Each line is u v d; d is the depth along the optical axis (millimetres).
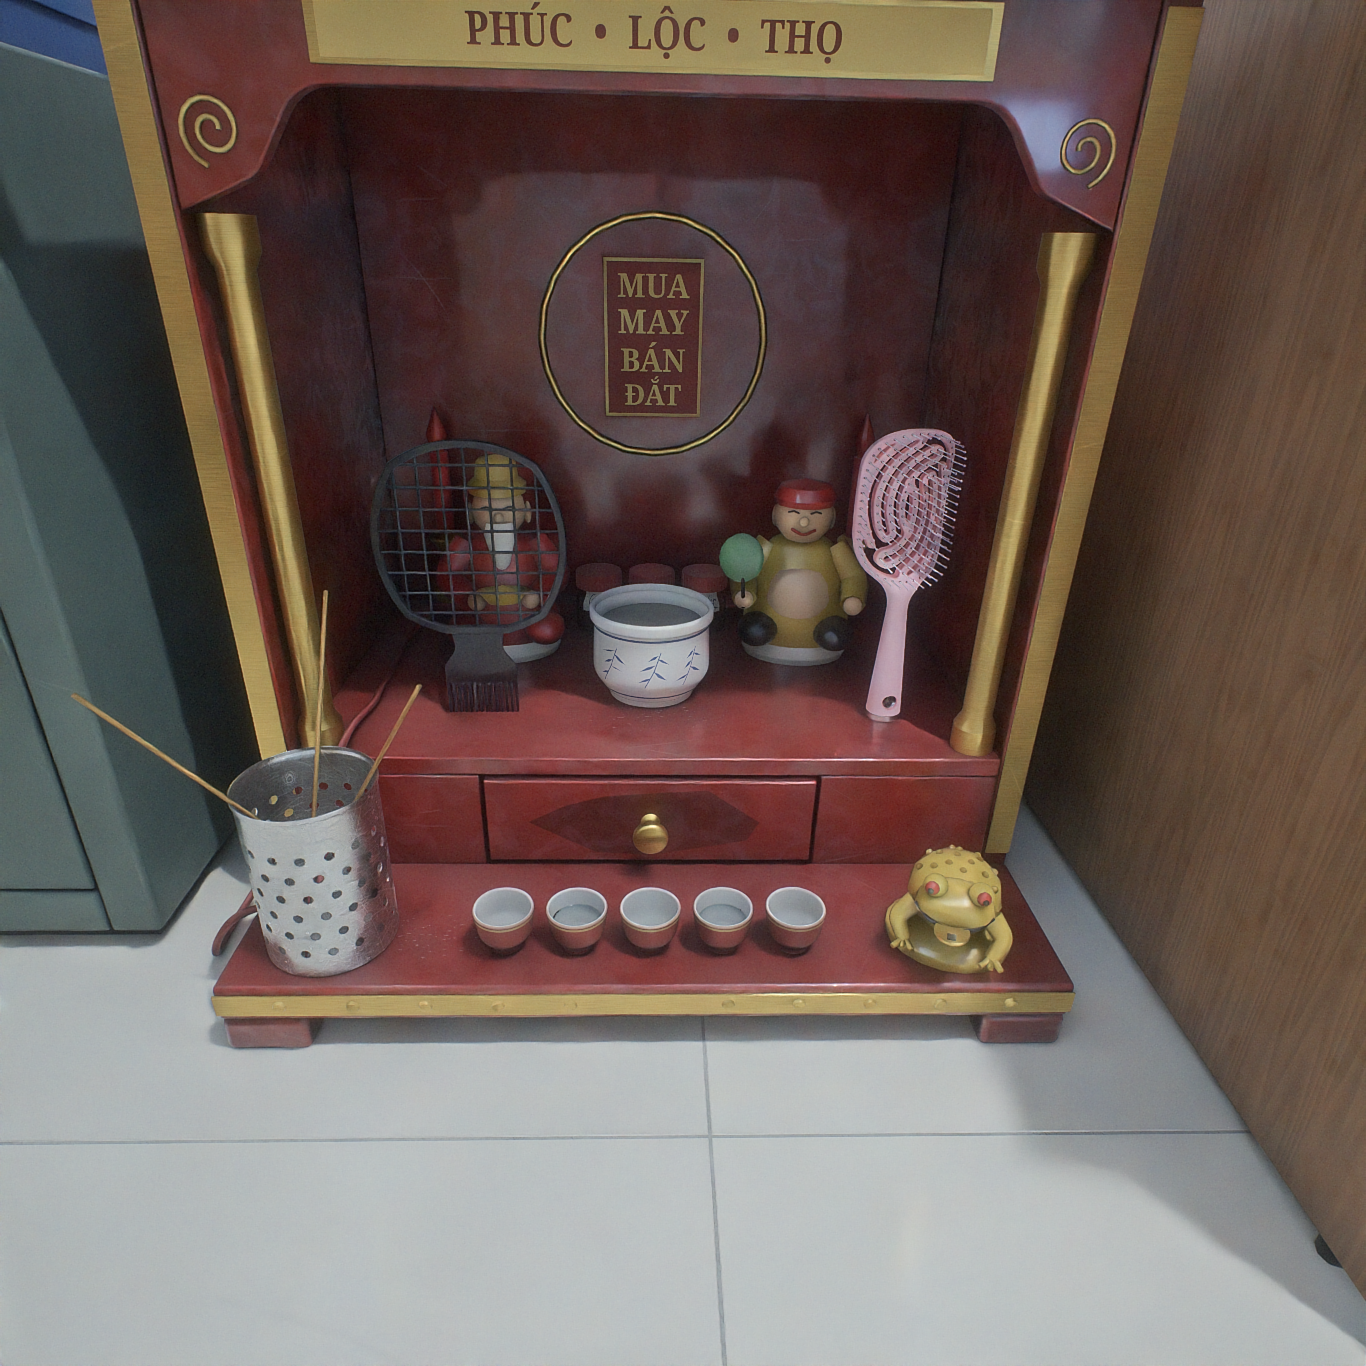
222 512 594
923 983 620
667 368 886
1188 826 641
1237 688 588
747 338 876
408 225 824
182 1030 645
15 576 571
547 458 924
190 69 487
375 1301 483
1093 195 525
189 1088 601
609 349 877
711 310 863
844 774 702
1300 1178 529
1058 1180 554
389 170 804
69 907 692
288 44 483
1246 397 581
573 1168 555
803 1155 566
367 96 778
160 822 703
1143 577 701
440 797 702
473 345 872
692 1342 468
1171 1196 546
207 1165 552
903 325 874
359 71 489
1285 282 546
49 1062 618
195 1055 626
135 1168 549
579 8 477
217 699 795
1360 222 489
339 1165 553
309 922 590
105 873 679
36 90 557
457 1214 527
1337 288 505
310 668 661
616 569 905
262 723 667
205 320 548
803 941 627
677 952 642
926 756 702
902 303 865
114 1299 481
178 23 478
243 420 599
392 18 477
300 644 651
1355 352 492
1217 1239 523
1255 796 570
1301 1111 529
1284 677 545
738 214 827
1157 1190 549
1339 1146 500
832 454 929
